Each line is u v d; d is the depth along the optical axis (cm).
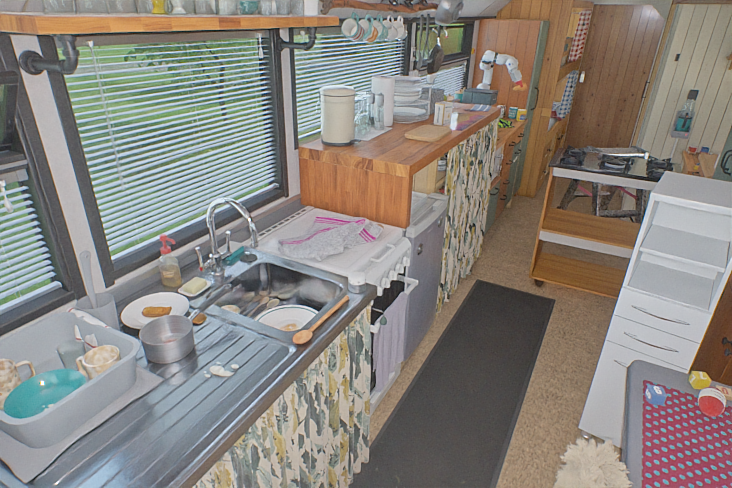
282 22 156.8
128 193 153.8
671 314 179.5
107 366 116.5
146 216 162.7
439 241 260.5
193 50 164.4
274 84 203.1
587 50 601.7
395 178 208.6
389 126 269.4
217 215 197.1
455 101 395.6
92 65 135.1
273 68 200.2
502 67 435.5
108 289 153.5
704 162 327.7
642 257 206.9
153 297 157.7
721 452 126.5
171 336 141.2
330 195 229.4
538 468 207.4
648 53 573.6
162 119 159.5
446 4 278.8
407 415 231.7
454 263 315.9
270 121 208.0
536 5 437.6
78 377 115.6
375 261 189.0
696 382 146.6
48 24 95.9
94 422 112.2
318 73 232.3
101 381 112.0
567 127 647.3
